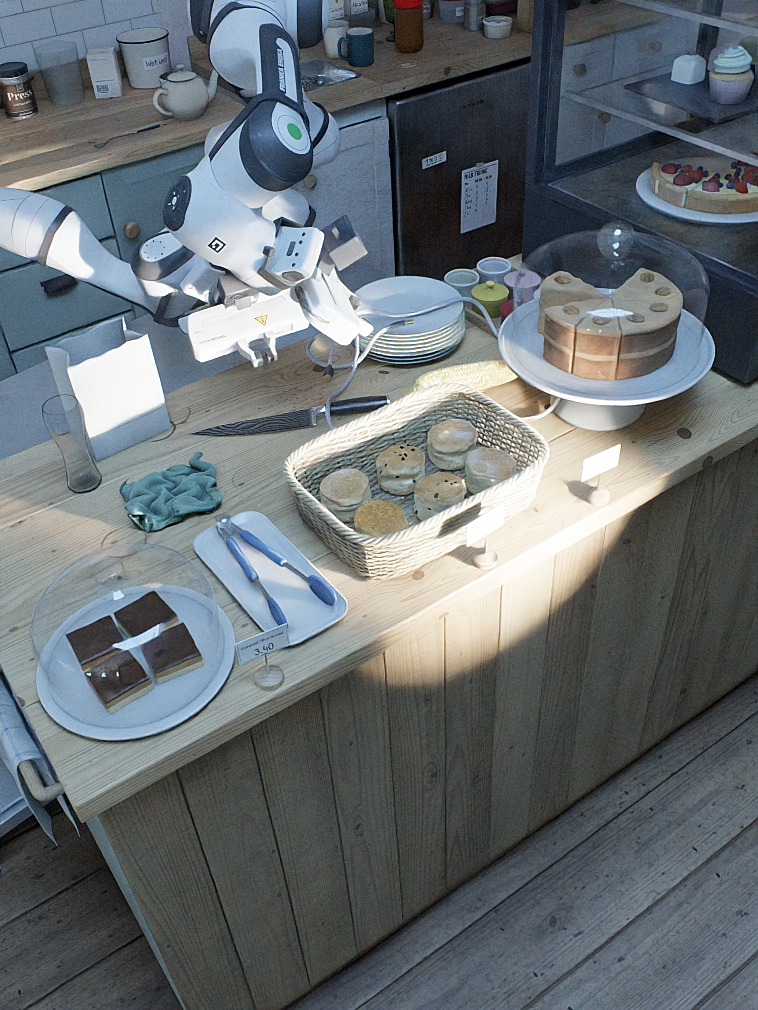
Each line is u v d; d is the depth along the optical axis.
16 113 2.627
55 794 1.134
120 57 2.827
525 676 1.507
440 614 1.218
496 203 3.171
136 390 1.431
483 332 1.676
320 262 1.312
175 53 2.932
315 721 1.237
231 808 1.230
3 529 1.348
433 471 1.384
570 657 1.563
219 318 1.552
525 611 1.399
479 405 1.403
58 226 1.612
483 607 1.327
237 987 1.503
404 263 3.079
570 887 1.846
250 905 1.389
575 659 1.577
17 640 1.189
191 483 1.360
